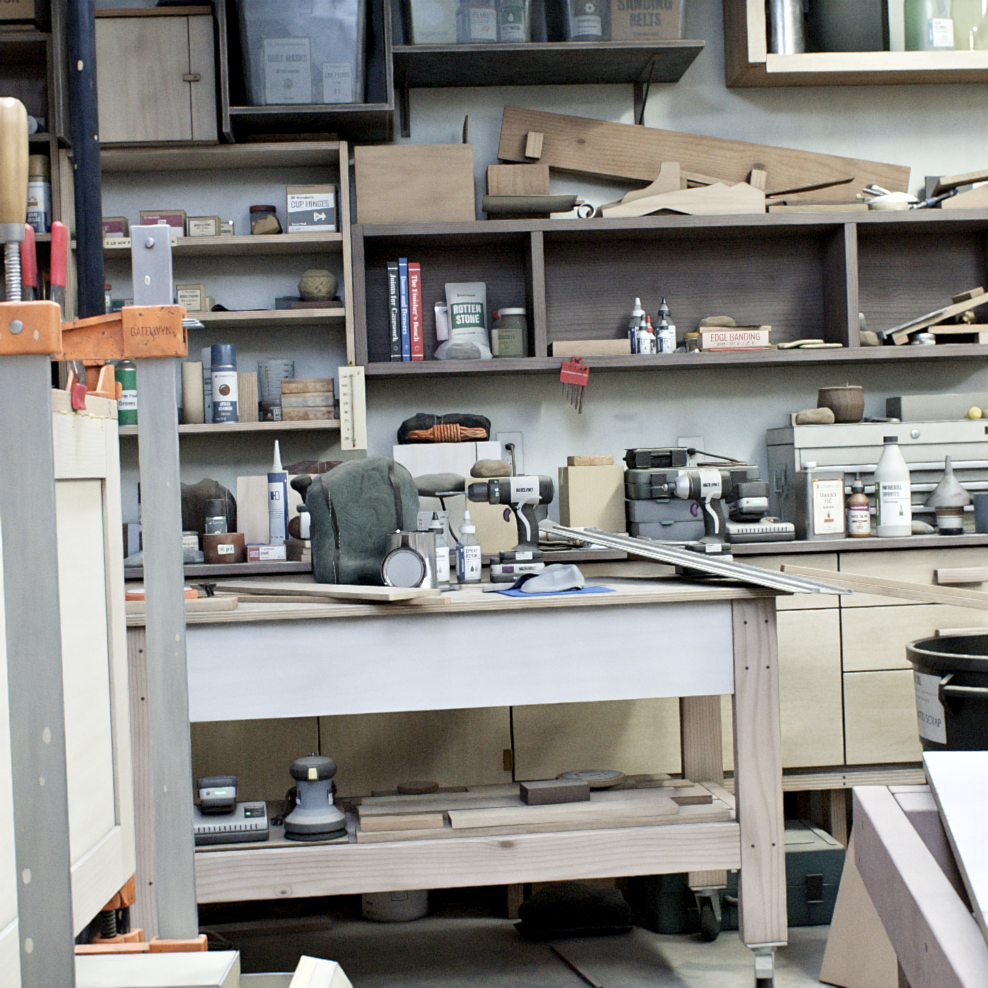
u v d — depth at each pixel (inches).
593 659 132.39
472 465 170.78
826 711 163.12
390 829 132.23
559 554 160.07
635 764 162.00
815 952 149.50
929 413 177.25
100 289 66.96
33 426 40.20
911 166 184.89
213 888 128.95
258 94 179.94
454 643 131.12
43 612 40.27
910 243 184.76
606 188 182.80
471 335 177.87
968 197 175.57
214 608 128.87
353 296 171.47
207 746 159.39
